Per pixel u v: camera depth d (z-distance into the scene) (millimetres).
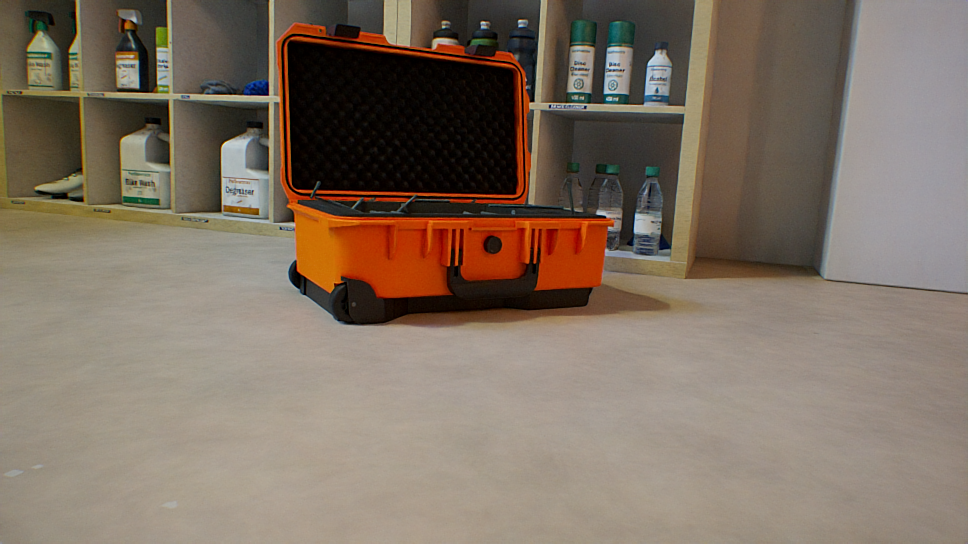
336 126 1291
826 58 1876
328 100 1286
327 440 605
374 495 513
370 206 1256
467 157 1430
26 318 954
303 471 545
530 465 577
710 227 2036
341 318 1009
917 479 590
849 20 1742
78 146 2542
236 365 799
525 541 462
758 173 1973
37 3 2340
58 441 575
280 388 730
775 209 1970
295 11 1966
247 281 1299
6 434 583
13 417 618
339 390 734
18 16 2284
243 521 467
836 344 1054
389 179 1352
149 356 815
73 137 2519
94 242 1683
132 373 752
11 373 732
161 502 486
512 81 1483
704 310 1257
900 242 1630
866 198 1642
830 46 1869
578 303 1227
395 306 1063
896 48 1580
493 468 568
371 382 765
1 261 1368
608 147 2105
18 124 2322
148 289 1182
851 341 1078
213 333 929
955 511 536
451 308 1141
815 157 1918
